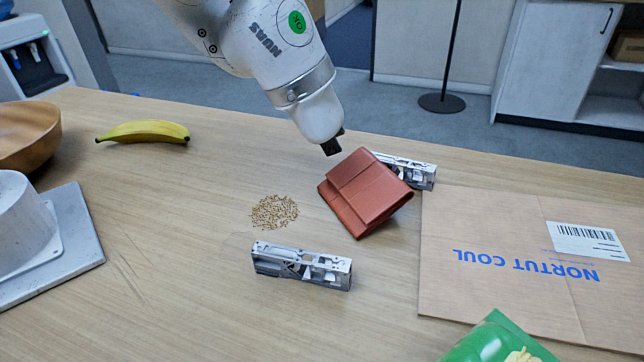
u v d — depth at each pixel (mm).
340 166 487
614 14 1941
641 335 311
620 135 2336
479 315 335
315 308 355
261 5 301
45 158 547
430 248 404
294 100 339
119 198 508
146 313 358
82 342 335
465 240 411
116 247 432
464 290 358
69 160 595
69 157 603
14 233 377
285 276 383
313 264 358
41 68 1933
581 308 336
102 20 4138
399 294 363
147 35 4014
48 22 2134
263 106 2982
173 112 722
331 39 4410
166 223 462
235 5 311
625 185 482
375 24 2989
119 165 576
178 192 513
